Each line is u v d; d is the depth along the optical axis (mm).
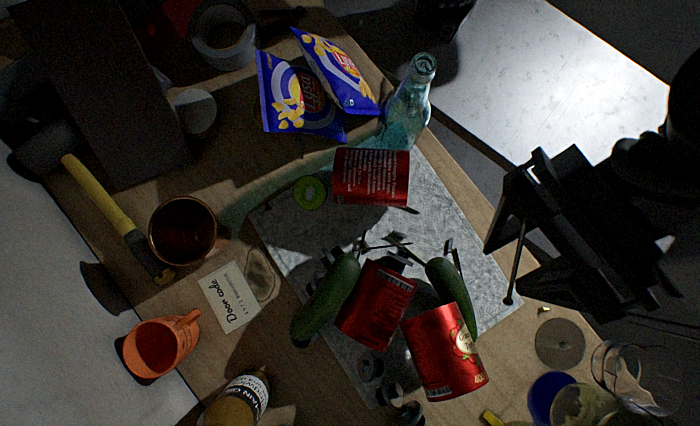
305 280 591
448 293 538
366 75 633
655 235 201
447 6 687
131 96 552
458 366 456
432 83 764
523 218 239
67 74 531
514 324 592
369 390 575
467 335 484
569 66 771
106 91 545
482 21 779
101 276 577
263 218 601
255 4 645
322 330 584
